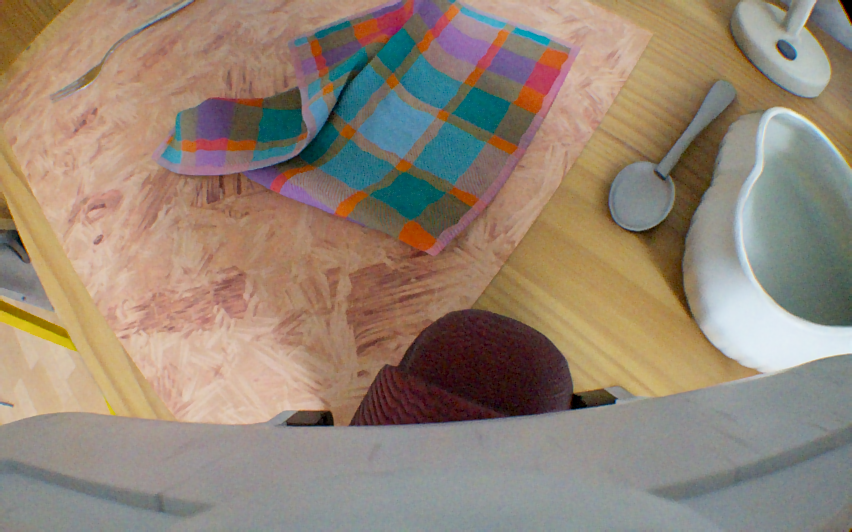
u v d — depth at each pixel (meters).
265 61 0.247
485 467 0.054
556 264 0.166
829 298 0.120
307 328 0.180
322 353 0.175
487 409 0.102
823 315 0.119
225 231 0.207
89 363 0.201
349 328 0.176
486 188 0.182
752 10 0.168
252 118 0.214
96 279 0.218
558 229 0.171
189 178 0.226
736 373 0.131
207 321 0.192
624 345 0.149
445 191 0.184
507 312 0.165
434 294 0.173
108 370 0.196
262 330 0.184
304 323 0.181
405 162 0.195
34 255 0.242
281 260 0.194
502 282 0.169
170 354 0.190
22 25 1.017
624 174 0.168
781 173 0.145
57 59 0.341
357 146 0.204
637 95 0.185
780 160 0.145
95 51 0.319
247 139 0.210
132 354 0.195
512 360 0.109
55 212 0.249
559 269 0.165
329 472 0.058
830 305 0.119
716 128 0.168
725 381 0.131
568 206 0.174
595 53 0.198
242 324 0.187
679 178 0.165
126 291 0.209
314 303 0.183
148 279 0.208
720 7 0.194
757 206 0.145
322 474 0.058
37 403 1.261
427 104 0.205
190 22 0.290
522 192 0.180
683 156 0.168
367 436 0.073
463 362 0.111
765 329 0.104
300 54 0.240
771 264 0.135
